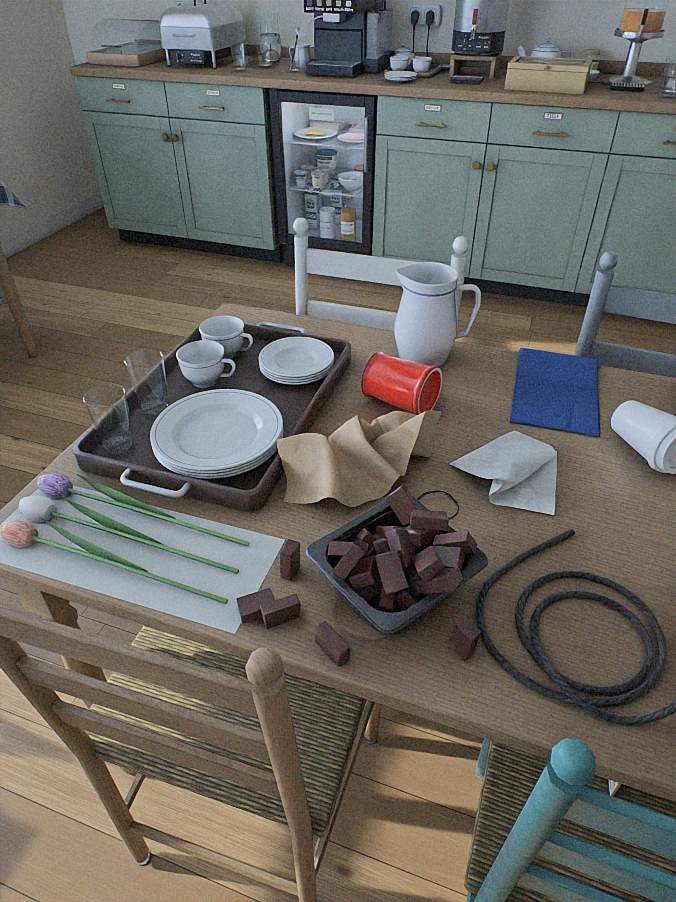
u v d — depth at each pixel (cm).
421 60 275.1
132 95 307.0
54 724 85.0
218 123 300.2
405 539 76.2
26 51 335.0
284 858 123.1
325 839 107.1
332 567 75.9
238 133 299.8
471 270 301.7
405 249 307.2
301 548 86.4
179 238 356.3
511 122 258.5
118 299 310.8
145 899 118.0
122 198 344.8
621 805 50.2
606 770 64.1
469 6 259.6
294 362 118.0
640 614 77.8
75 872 121.5
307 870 93.5
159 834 110.5
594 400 112.6
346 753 94.4
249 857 123.3
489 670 72.0
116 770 136.2
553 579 82.0
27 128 346.0
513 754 93.9
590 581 81.7
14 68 330.3
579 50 283.6
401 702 69.8
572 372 119.5
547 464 99.4
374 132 282.6
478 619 76.4
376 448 98.0
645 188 256.5
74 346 275.8
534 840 57.7
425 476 97.6
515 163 267.3
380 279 136.6
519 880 70.0
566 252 282.3
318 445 93.5
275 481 95.1
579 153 256.4
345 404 112.6
